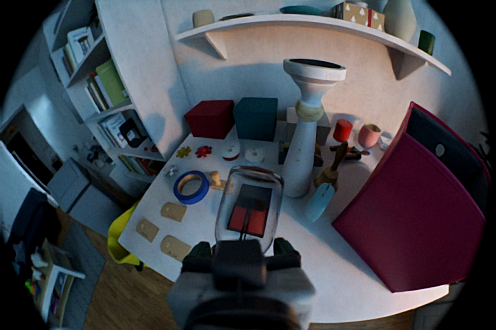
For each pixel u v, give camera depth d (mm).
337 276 227
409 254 119
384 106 413
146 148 718
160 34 386
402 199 126
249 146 540
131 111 831
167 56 471
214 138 599
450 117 215
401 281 129
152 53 396
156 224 365
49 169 1921
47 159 1832
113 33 216
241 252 83
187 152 542
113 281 752
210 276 84
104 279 746
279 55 440
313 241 293
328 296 203
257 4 302
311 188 389
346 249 262
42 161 1656
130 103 437
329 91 481
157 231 348
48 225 834
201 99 688
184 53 505
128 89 361
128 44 287
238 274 69
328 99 508
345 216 253
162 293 744
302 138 262
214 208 386
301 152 281
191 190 435
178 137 680
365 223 205
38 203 876
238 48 455
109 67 398
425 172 86
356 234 235
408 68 226
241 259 75
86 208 725
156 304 679
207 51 486
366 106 455
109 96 476
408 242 122
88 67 386
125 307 613
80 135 1665
